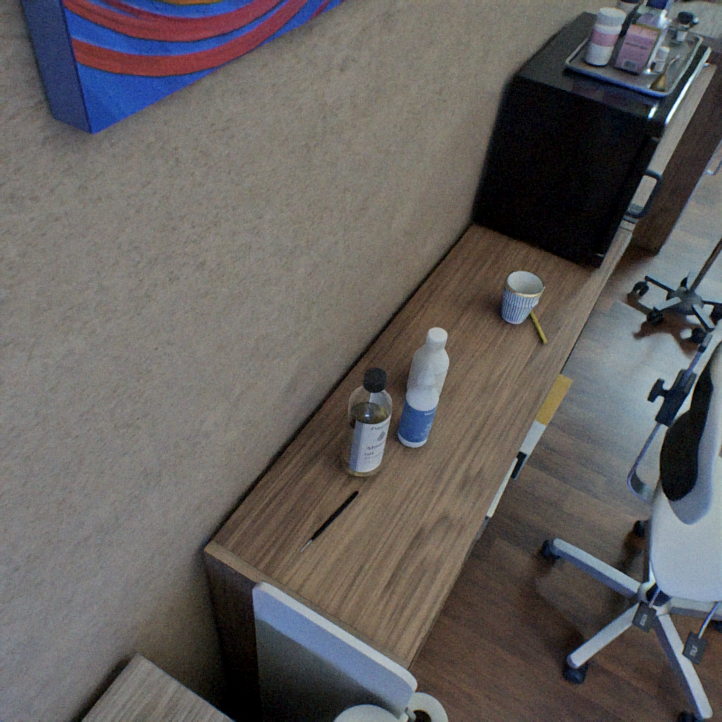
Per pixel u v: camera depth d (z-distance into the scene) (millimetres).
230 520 968
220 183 604
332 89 708
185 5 419
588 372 2350
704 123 2455
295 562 933
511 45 1212
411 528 985
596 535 1913
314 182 767
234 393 830
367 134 836
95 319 536
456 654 1654
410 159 1013
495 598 1760
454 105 1081
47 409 533
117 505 699
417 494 1025
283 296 830
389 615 894
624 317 2566
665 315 2595
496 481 1053
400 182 1019
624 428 2191
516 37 1218
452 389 1176
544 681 1628
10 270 439
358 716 886
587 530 1922
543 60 1310
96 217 486
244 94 577
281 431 1046
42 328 488
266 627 966
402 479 1041
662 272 2779
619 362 2397
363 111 797
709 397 1103
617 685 1637
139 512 749
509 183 1404
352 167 841
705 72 2219
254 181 653
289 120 660
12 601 608
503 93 1309
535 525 1918
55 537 624
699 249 2914
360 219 942
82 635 759
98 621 779
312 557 941
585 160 1289
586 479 2042
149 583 859
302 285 867
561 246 1436
